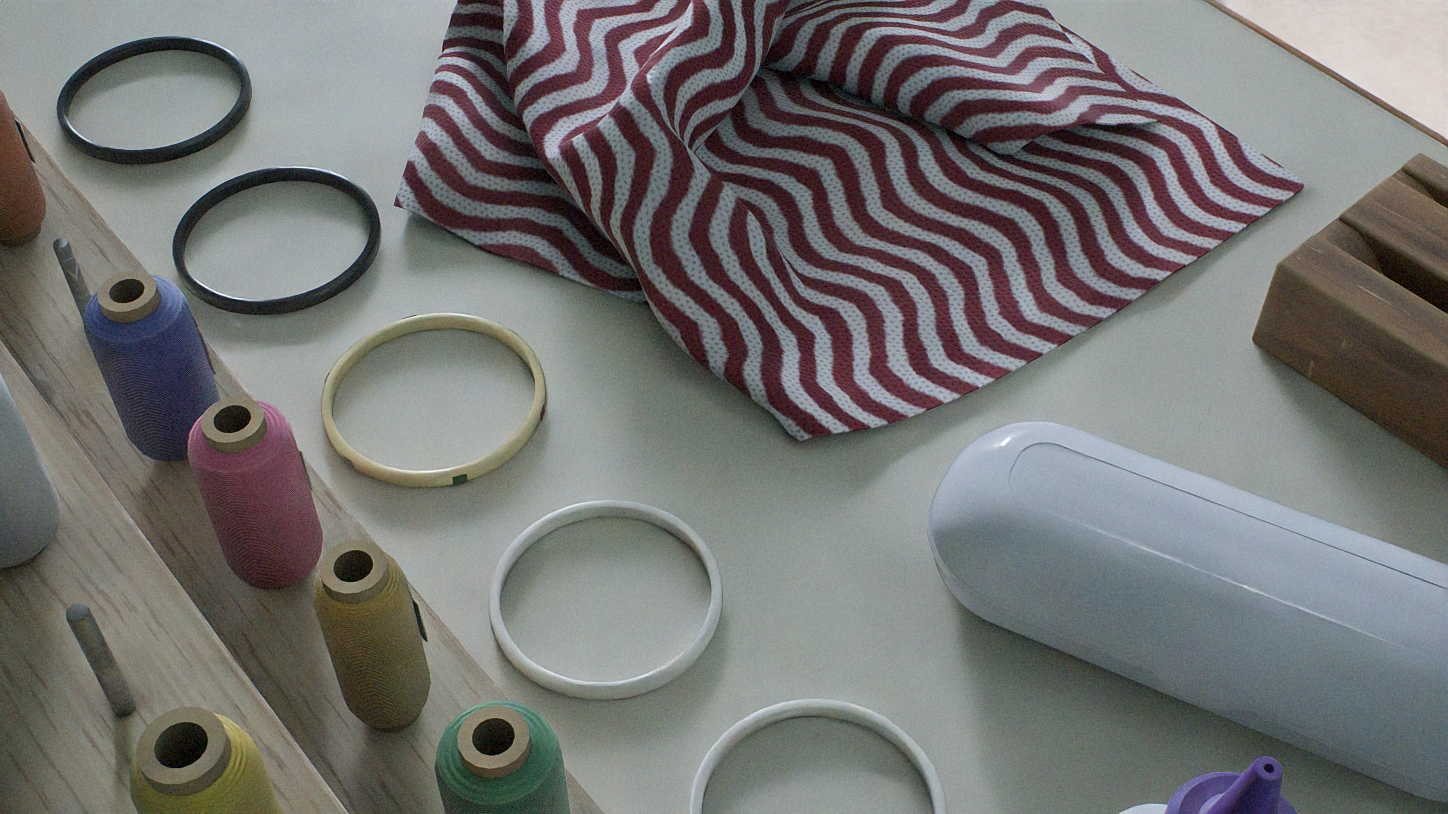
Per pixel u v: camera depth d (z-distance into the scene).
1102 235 0.553
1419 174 0.527
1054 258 0.549
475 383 0.516
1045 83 0.592
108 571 0.385
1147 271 0.544
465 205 0.557
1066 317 0.532
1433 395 0.483
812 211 0.560
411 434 0.503
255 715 0.361
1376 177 0.577
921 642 0.456
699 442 0.501
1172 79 0.611
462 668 0.436
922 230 0.555
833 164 0.570
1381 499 0.487
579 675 0.449
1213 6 0.640
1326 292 0.494
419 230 0.560
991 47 0.601
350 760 0.419
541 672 0.444
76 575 0.384
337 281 0.538
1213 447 0.500
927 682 0.448
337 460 0.497
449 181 0.559
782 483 0.491
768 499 0.487
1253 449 0.499
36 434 0.411
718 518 0.483
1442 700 0.402
